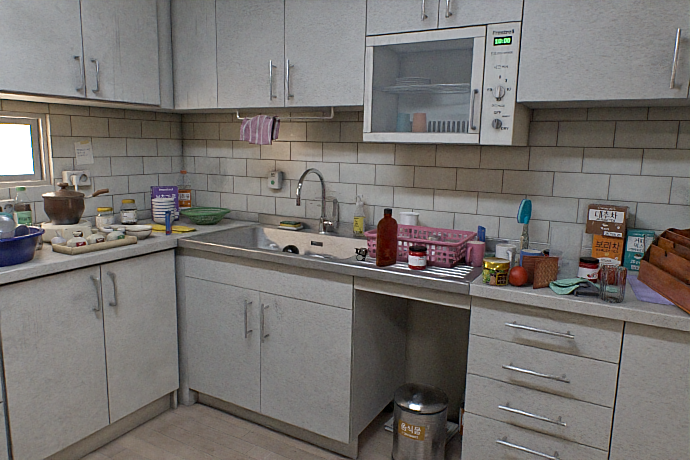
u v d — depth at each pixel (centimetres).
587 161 193.5
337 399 199.1
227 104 237.8
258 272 210.6
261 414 229.7
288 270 202.6
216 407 243.7
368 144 238.7
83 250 192.8
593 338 149.2
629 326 144.1
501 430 167.2
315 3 207.4
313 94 213.7
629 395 146.5
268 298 209.8
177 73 251.1
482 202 215.6
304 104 216.6
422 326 238.7
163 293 226.0
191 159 297.5
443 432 197.2
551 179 200.7
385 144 234.4
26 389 176.6
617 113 186.4
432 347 237.6
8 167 223.0
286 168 264.3
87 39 209.5
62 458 196.5
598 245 188.1
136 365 216.9
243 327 219.1
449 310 230.9
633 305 143.4
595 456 153.5
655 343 141.4
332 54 206.6
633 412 146.6
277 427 225.8
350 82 204.3
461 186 219.2
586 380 151.8
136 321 214.6
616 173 189.2
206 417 235.3
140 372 219.2
